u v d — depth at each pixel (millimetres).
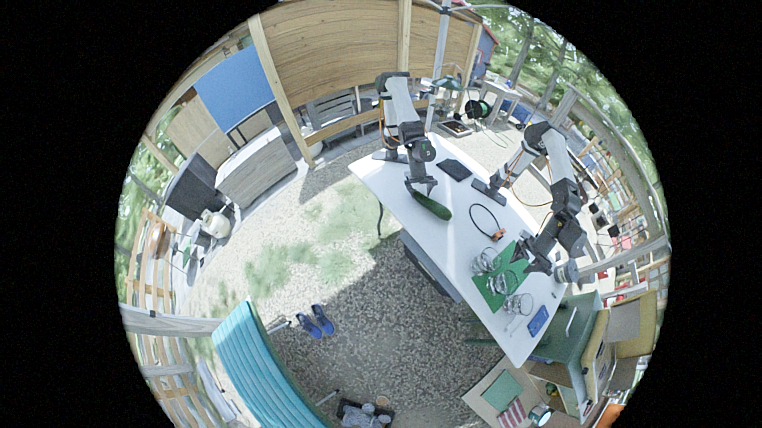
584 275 980
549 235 275
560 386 319
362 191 1510
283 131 2117
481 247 561
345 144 1814
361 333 1132
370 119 1614
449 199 627
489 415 517
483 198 636
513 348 436
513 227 593
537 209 1540
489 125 2164
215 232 1162
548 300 487
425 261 955
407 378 1020
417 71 1159
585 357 226
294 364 1019
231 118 778
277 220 1445
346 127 1536
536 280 517
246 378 561
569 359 268
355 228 1396
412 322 1166
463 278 525
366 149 1770
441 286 1010
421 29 512
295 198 1525
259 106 943
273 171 1432
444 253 553
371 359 1066
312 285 1245
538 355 444
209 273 1232
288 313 1162
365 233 1392
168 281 989
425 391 977
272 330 996
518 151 373
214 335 628
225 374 849
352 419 757
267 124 2027
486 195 641
